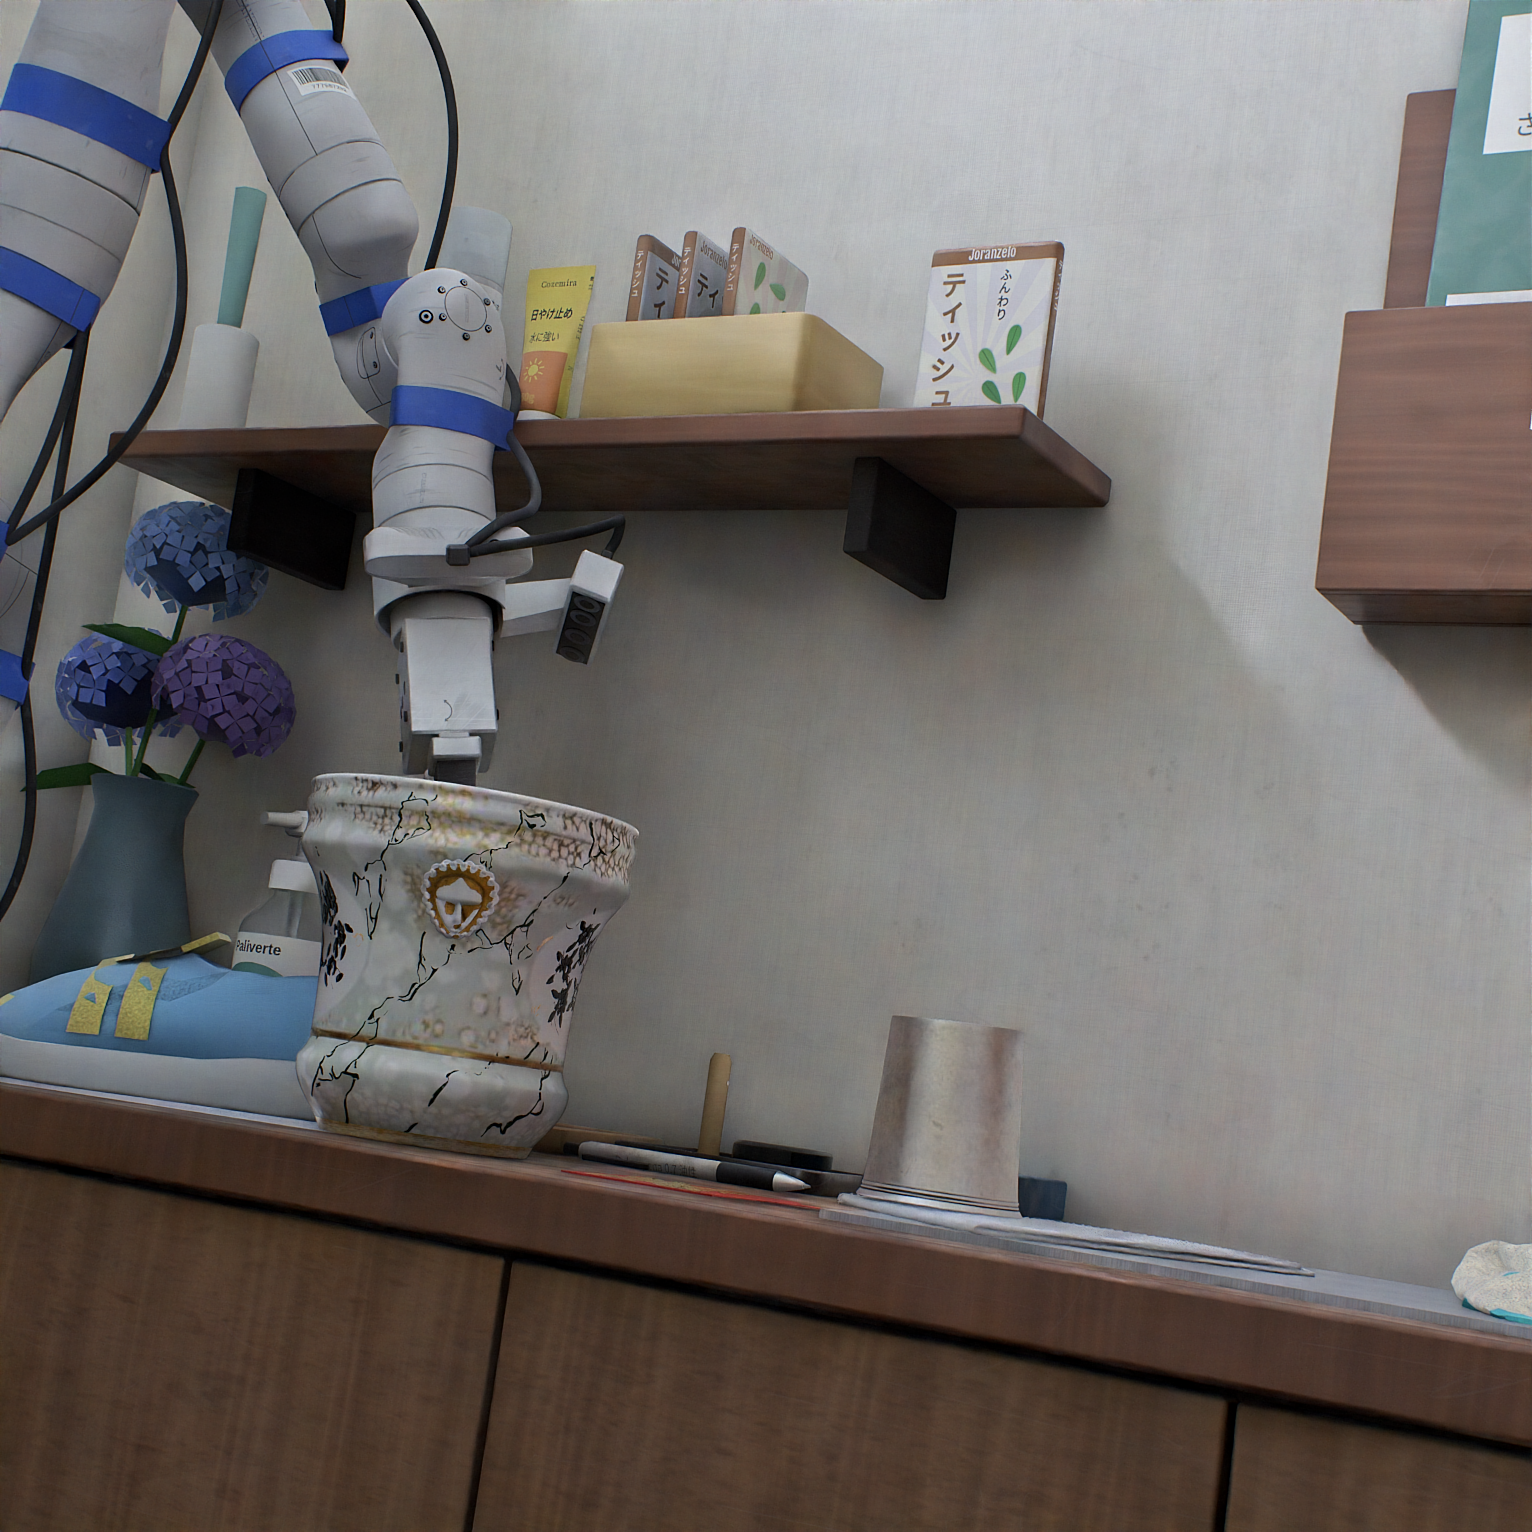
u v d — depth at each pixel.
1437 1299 0.965
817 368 1.370
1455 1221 1.206
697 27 1.596
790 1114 1.407
